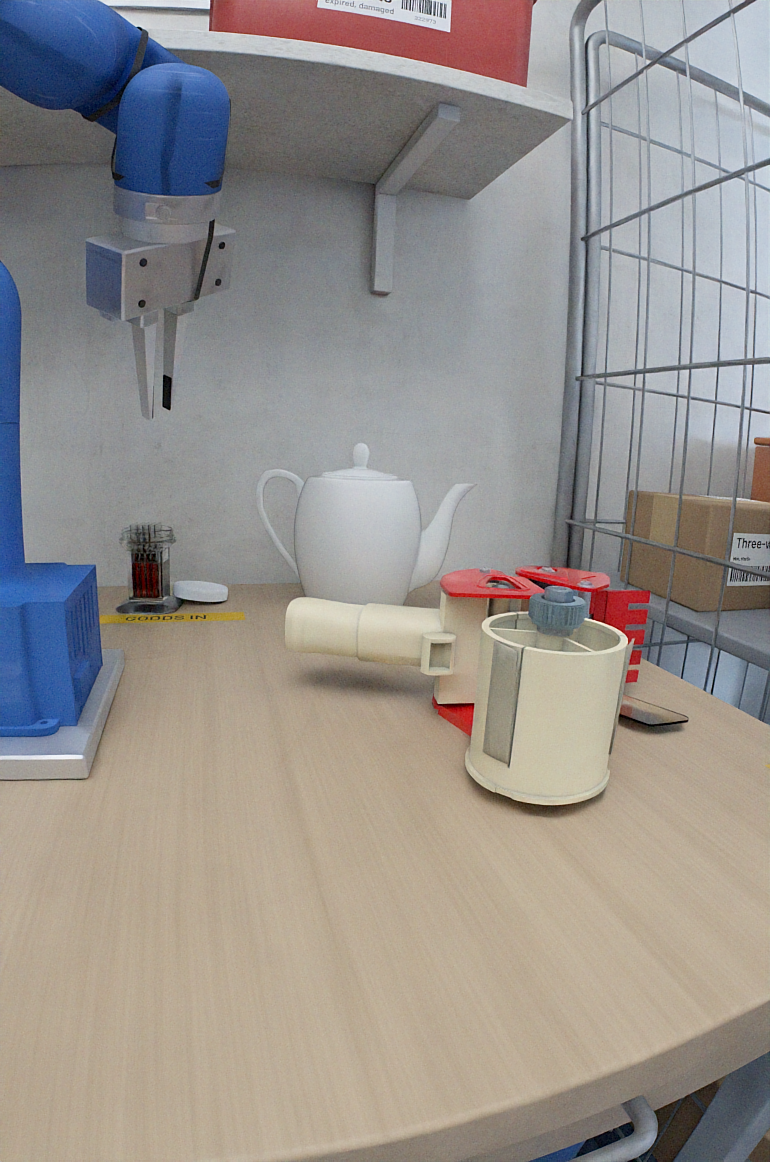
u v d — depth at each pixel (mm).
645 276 846
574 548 832
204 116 329
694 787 323
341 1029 171
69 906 211
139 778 313
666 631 996
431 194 735
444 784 329
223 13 424
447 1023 174
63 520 700
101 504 710
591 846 273
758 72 824
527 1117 147
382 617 415
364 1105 143
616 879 248
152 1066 148
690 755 361
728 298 897
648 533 728
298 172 677
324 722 399
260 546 777
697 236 857
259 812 293
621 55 755
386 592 621
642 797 315
